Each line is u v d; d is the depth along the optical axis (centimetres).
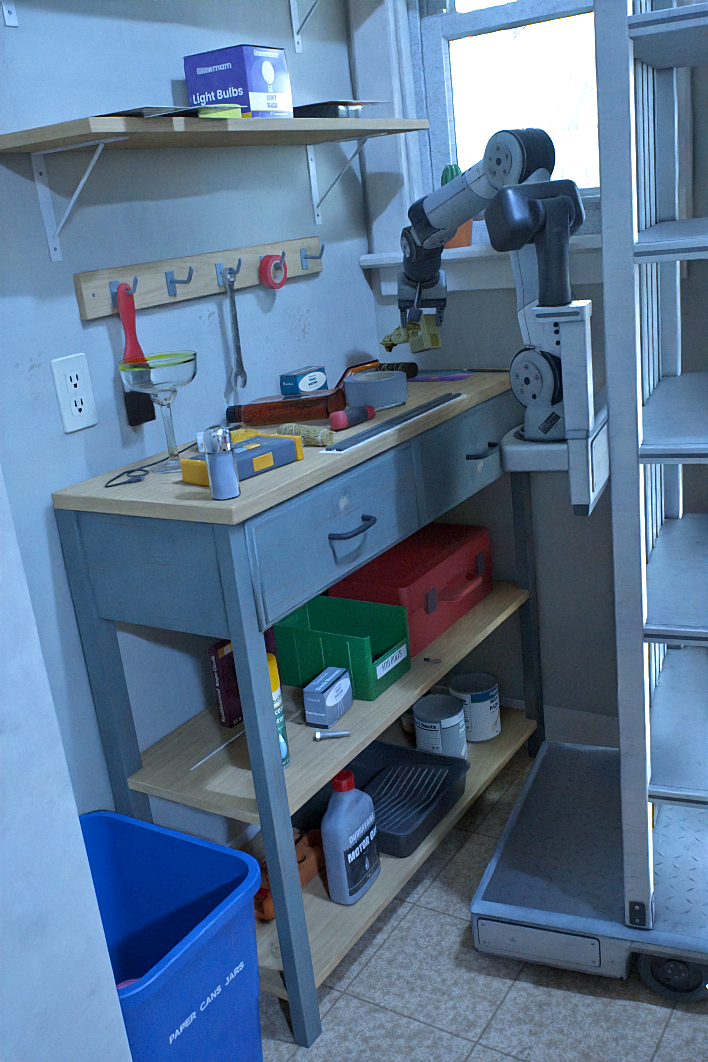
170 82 170.8
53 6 149.7
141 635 174.9
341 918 176.5
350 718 177.2
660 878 170.9
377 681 182.0
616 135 124.7
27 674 47.8
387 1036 163.5
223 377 187.7
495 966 175.6
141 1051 127.1
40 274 151.4
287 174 199.1
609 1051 156.0
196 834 191.1
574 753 210.8
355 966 179.3
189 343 179.4
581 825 187.2
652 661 177.2
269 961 168.3
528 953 168.0
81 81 155.1
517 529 220.8
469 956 178.5
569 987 169.2
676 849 177.7
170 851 153.7
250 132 158.0
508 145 162.1
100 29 157.4
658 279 171.2
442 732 215.4
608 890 169.5
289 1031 166.8
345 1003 171.2
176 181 173.7
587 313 138.3
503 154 163.1
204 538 140.3
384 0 204.4
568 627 228.7
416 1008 168.5
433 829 198.2
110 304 161.0
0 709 46.7
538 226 135.8
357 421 174.4
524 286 167.6
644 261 128.4
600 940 162.2
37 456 153.5
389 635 193.4
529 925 166.7
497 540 231.3
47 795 49.4
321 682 175.7
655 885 169.4
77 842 51.3
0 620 46.3
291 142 193.0
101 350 162.5
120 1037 54.9
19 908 48.5
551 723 237.5
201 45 176.3
